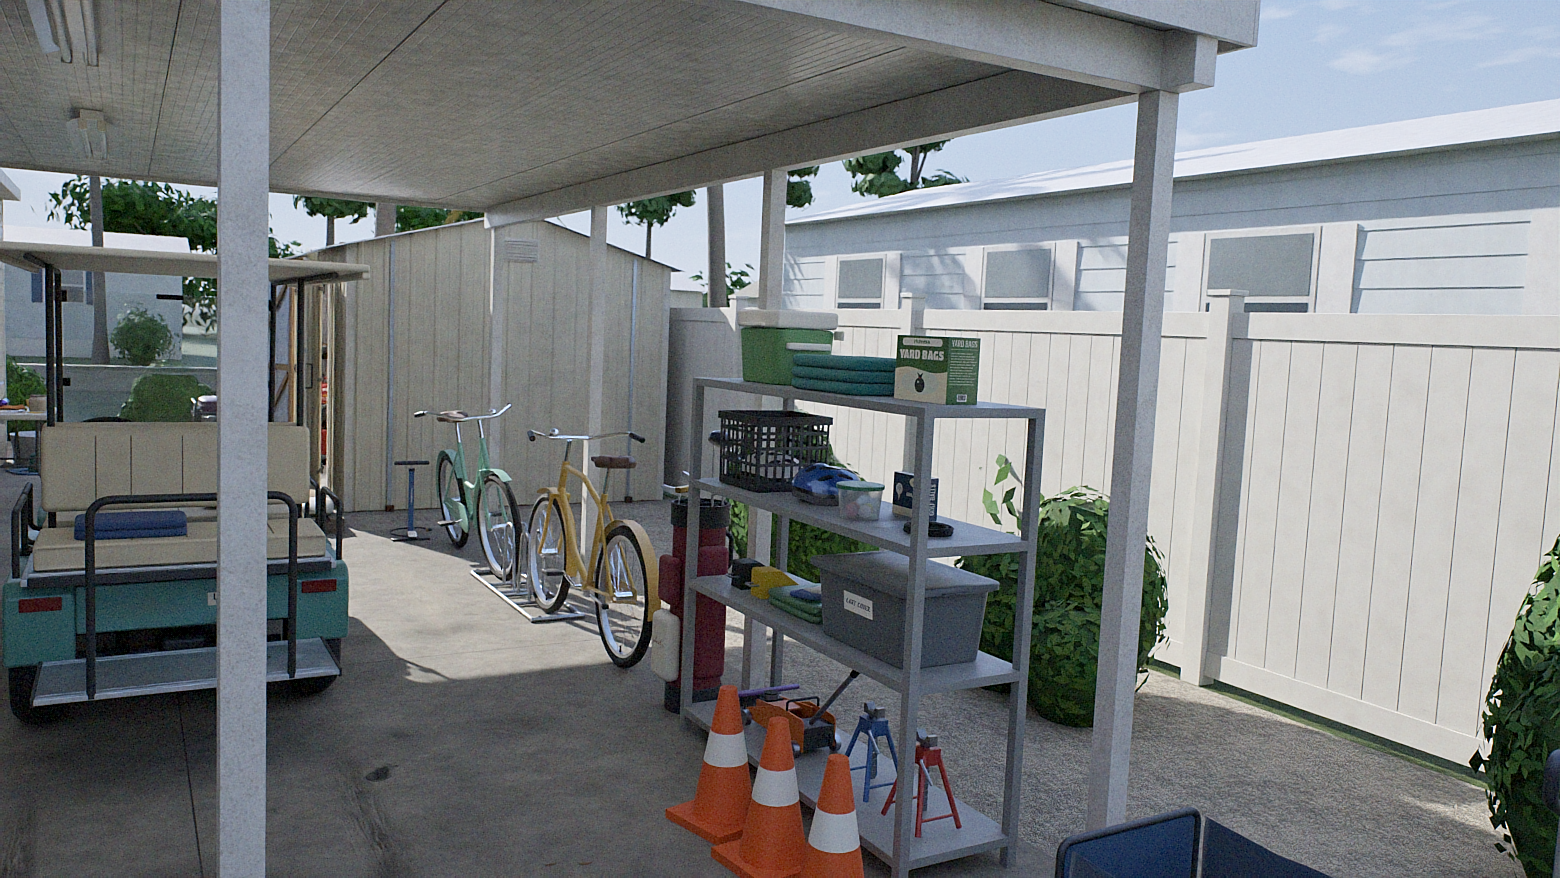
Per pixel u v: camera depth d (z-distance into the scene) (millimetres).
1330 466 4924
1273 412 5167
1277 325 5137
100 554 4101
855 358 3618
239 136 1948
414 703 4736
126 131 5607
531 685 5039
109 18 3134
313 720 4486
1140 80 2981
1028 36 2781
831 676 5374
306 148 5908
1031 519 3402
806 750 4132
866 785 3681
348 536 8206
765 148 4877
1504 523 4304
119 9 3276
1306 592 5028
